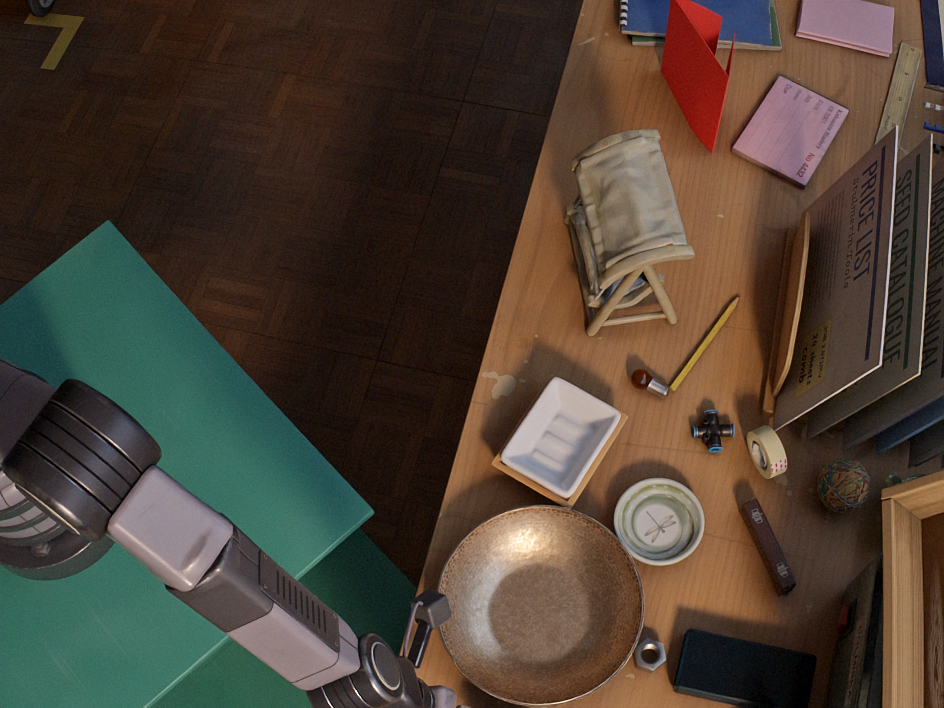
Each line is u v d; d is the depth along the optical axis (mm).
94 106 2411
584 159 1240
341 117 2361
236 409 1295
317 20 2492
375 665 825
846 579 1159
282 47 2459
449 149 2312
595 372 1278
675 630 1144
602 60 1483
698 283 1325
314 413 2059
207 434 1282
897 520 970
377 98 2380
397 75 2407
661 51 1487
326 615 805
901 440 1163
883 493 986
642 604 1114
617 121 1435
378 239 2220
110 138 2367
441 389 2071
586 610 1156
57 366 1328
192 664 1163
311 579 1906
